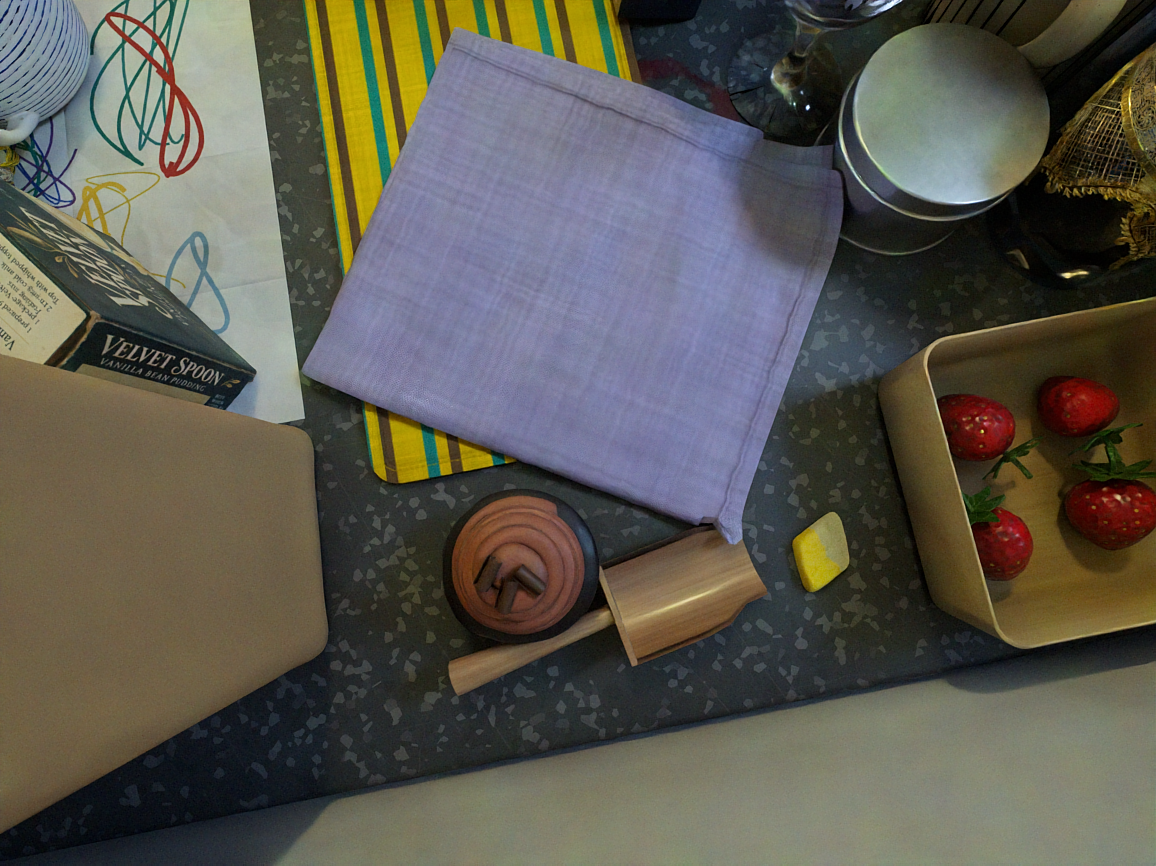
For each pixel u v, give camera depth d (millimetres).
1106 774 172
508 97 282
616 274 271
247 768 254
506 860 187
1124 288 277
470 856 194
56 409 138
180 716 164
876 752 210
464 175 277
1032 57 237
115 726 143
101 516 148
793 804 188
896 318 276
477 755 253
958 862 148
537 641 227
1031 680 243
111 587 148
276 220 285
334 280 281
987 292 278
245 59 296
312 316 279
